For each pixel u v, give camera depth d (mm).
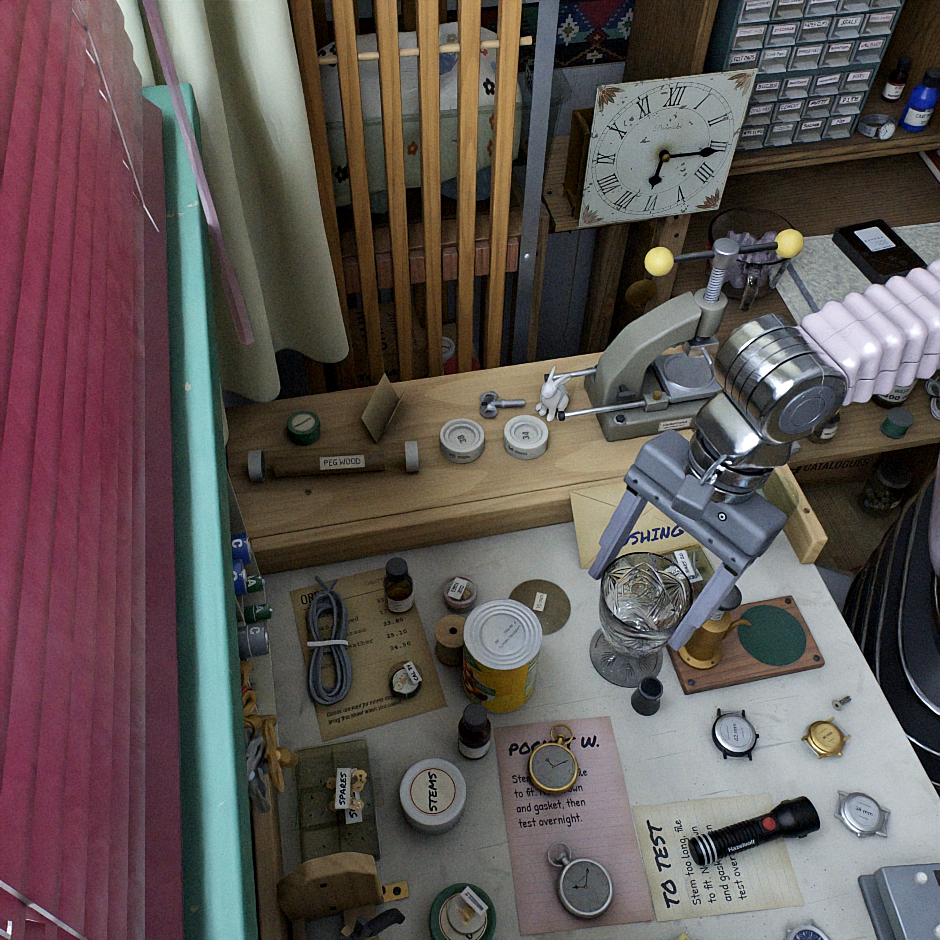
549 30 938
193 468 465
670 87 1266
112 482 358
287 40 764
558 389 1083
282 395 2258
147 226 551
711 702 944
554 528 1075
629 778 894
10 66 314
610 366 1047
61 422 302
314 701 937
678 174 1384
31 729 234
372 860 748
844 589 1907
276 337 1067
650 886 833
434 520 1017
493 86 1106
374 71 1101
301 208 892
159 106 670
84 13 464
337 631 987
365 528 1008
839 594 1899
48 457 285
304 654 969
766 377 671
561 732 921
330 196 1033
